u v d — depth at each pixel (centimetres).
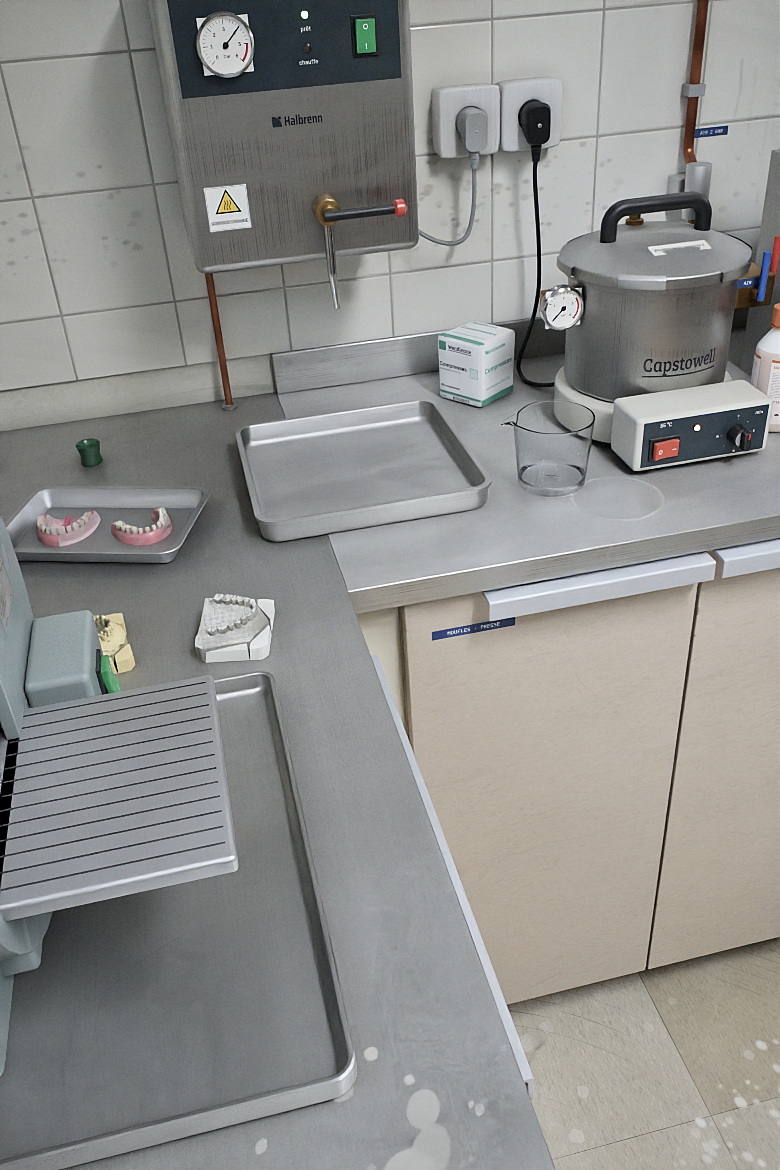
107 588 102.1
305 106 103.4
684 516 107.2
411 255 137.4
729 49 132.4
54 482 123.5
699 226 117.1
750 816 136.3
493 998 60.5
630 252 112.3
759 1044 150.5
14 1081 57.4
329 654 90.4
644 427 111.4
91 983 62.6
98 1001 61.5
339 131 105.4
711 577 107.0
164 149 123.4
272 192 107.1
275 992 61.2
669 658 116.8
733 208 144.4
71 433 135.9
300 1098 54.5
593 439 124.5
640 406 113.9
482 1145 53.2
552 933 140.3
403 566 102.2
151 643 93.6
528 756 120.2
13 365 133.2
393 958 63.2
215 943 64.5
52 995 62.0
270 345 139.7
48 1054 58.7
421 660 108.4
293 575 102.1
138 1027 59.8
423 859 69.8
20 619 67.9
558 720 118.1
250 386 142.9
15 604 67.2
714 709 123.2
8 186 121.7
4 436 136.4
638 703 119.6
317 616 95.6
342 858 70.3
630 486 113.6
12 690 62.0
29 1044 59.3
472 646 109.0
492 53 126.0
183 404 142.1
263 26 98.6
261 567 103.8
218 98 101.2
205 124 102.2
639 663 116.1
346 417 129.3
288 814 73.6
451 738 115.7
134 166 123.7
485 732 116.4
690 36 130.4
